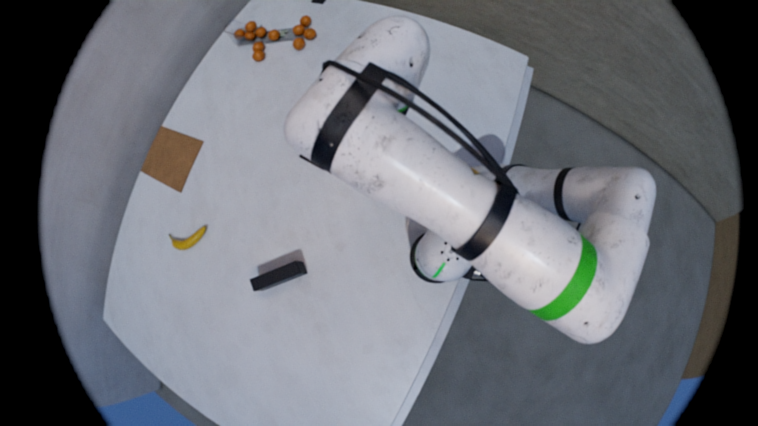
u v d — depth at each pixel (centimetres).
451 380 164.1
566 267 32.0
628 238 34.2
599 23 114.1
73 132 59.2
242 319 90.6
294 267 85.7
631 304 169.4
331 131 32.3
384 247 94.9
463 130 33.6
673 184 185.9
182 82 117.3
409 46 35.2
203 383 85.8
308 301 92.0
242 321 90.5
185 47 106.8
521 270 33.0
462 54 107.6
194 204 97.5
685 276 171.1
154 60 91.8
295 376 87.5
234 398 85.2
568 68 161.9
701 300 165.5
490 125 102.1
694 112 111.9
